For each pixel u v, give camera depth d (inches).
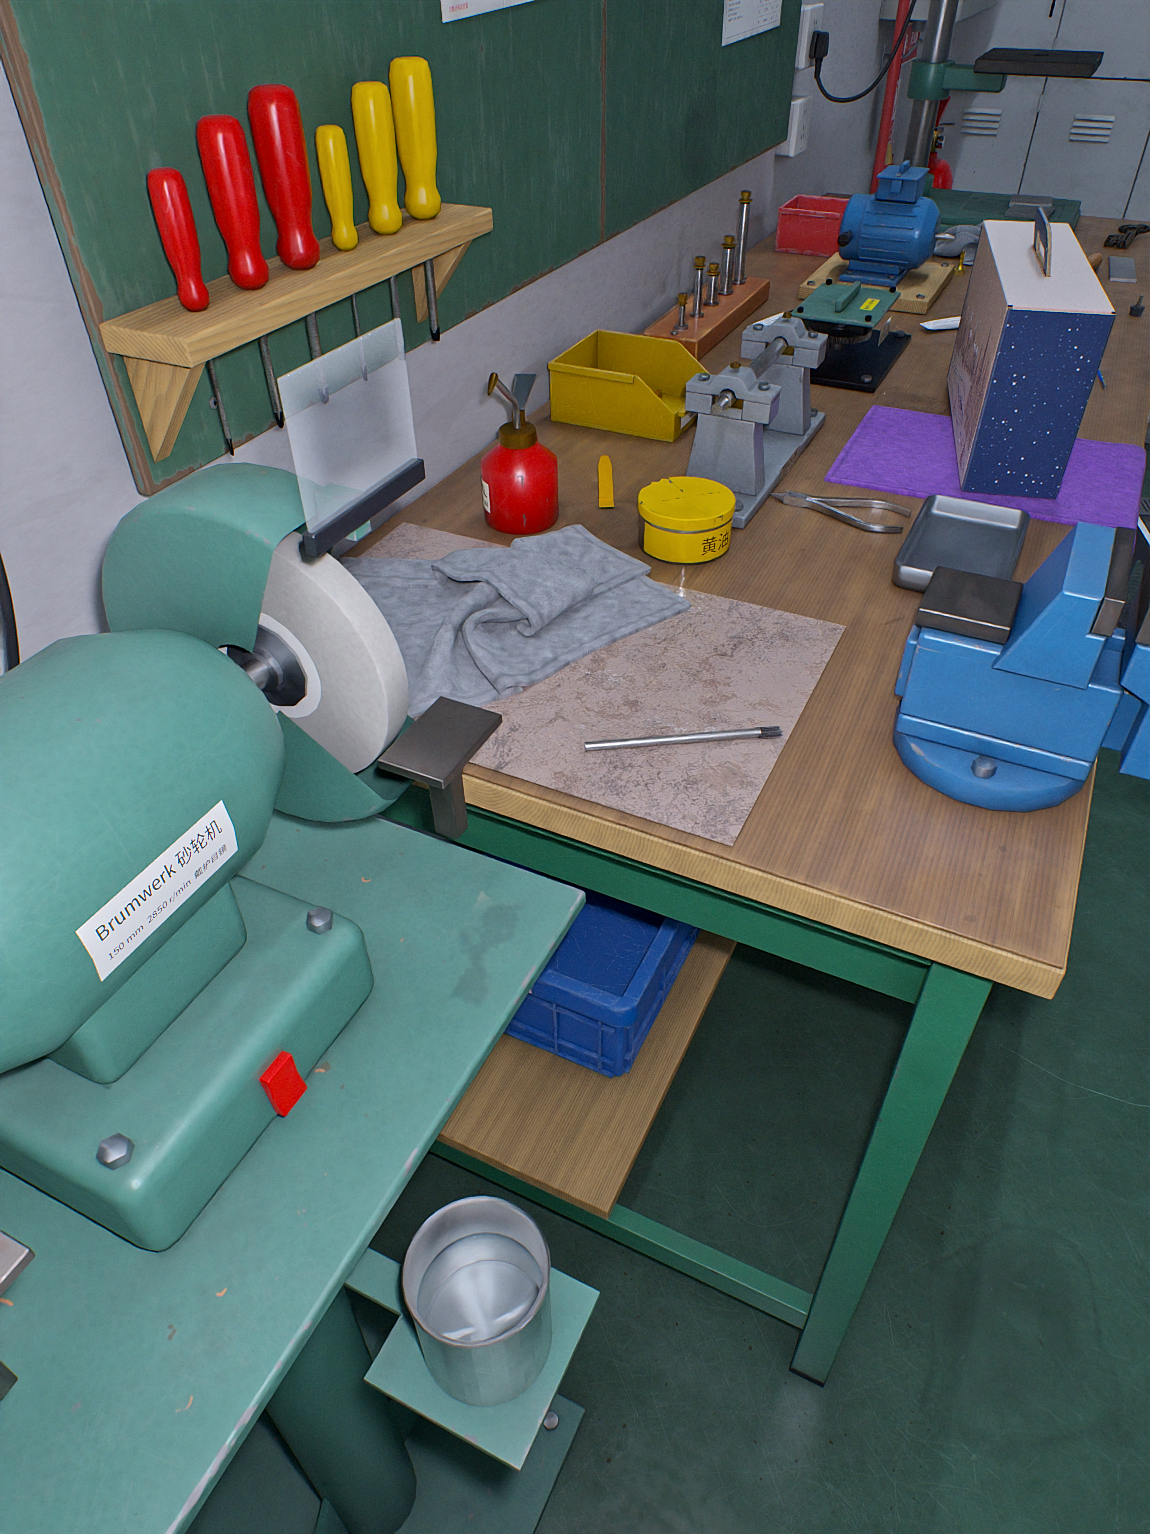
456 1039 21.10
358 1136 19.46
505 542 39.07
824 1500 42.40
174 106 25.39
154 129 25.07
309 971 19.60
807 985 62.49
